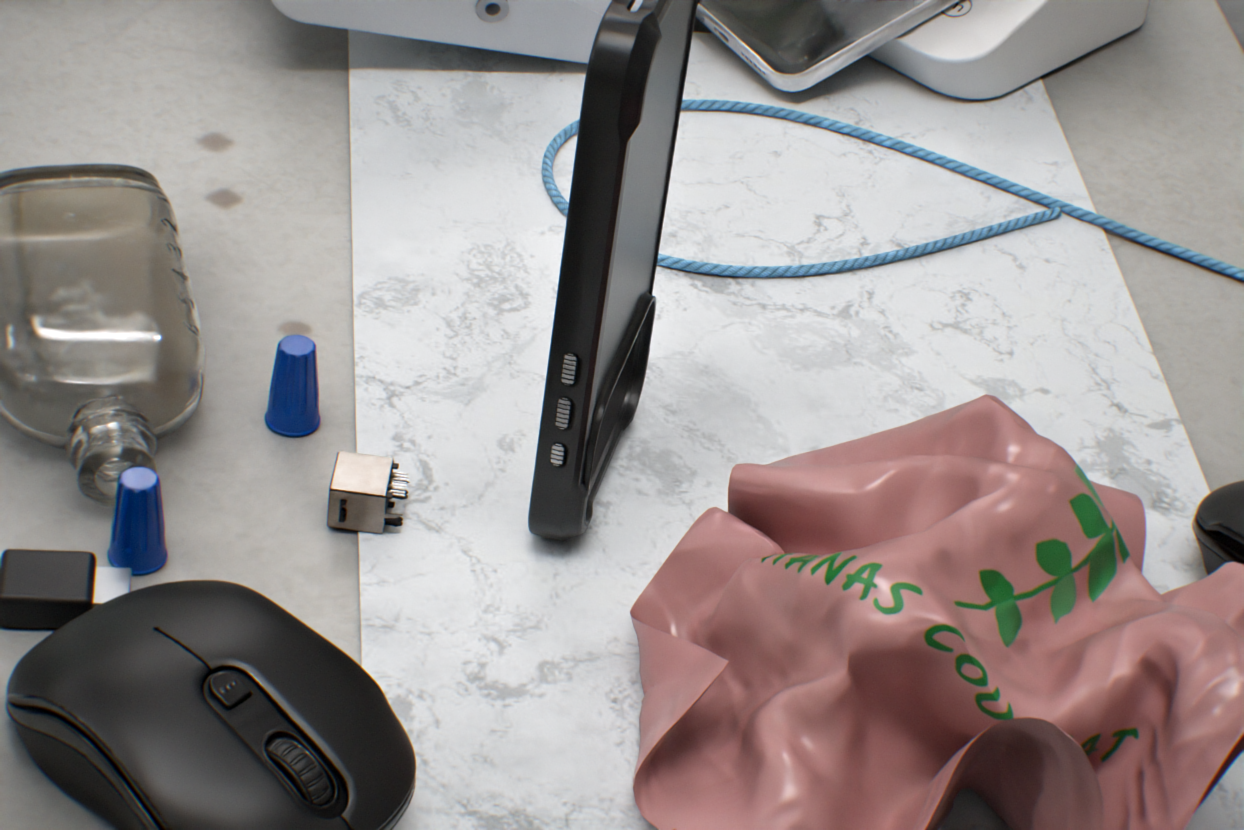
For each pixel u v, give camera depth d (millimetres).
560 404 690
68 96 876
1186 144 943
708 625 681
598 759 665
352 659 640
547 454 700
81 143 855
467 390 776
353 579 707
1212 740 616
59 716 618
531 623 701
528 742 666
